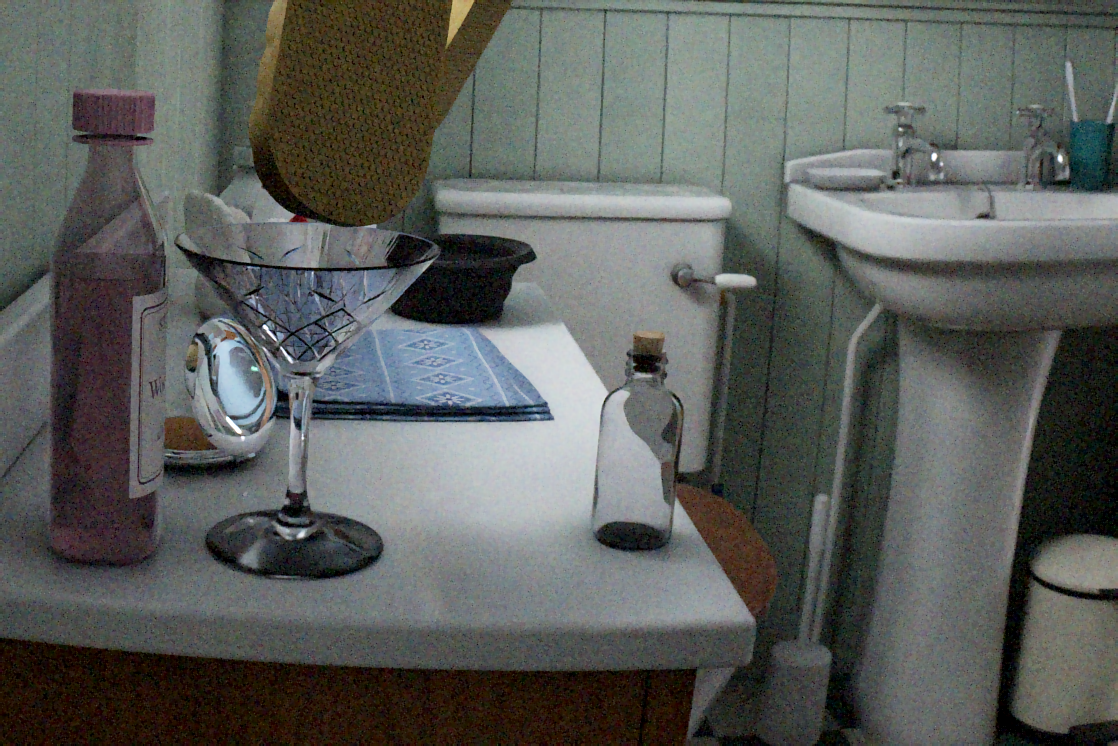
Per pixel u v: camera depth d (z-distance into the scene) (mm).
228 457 689
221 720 527
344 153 615
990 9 1887
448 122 1959
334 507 639
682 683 513
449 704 520
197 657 528
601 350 1753
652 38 1938
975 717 1612
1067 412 1877
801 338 1914
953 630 1633
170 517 618
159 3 1341
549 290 1760
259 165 605
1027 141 1806
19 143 794
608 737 515
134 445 555
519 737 518
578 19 1946
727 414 1921
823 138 1916
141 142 577
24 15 798
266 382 716
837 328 1910
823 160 1887
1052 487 1876
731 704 1829
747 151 1925
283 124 599
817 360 1912
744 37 1927
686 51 1933
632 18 1940
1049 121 1888
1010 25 1895
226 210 1025
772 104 1923
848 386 1867
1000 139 1894
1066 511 1873
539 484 675
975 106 1898
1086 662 1566
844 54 1915
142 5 1232
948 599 1640
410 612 516
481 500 651
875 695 1709
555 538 598
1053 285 1480
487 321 1066
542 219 1762
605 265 1754
